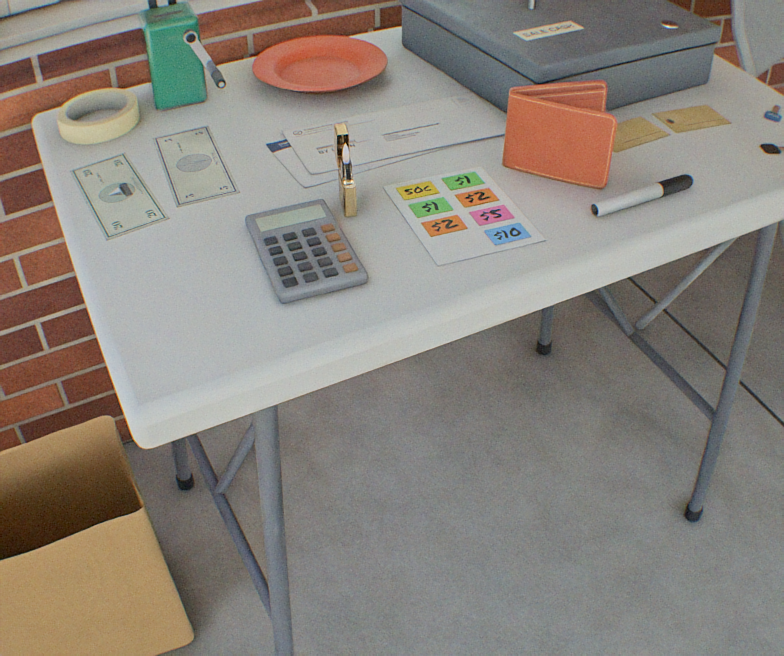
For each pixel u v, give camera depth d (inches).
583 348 69.63
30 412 56.17
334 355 27.41
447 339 29.47
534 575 53.76
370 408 64.79
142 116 39.12
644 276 76.72
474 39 38.50
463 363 68.37
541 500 58.28
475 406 64.92
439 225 32.08
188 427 26.22
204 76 39.23
